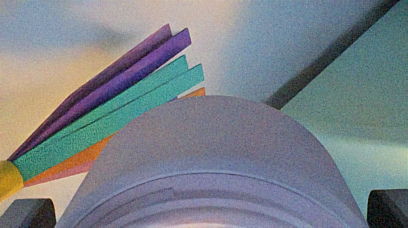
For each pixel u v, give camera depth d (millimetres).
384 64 437
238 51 375
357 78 416
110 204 84
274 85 429
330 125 314
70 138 183
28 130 227
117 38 270
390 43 489
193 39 327
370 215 106
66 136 182
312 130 311
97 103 194
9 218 96
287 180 81
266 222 75
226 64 363
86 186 92
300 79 474
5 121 217
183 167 82
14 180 164
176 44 228
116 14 268
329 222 83
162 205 77
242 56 381
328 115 358
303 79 480
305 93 404
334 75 432
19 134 224
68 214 86
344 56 475
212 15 343
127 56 211
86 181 97
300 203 82
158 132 98
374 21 656
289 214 77
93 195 85
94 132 191
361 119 343
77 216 85
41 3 228
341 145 298
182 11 315
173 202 77
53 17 234
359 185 302
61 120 182
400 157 281
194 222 75
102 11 259
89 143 190
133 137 102
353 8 583
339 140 298
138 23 282
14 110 221
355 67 442
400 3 636
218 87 356
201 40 334
